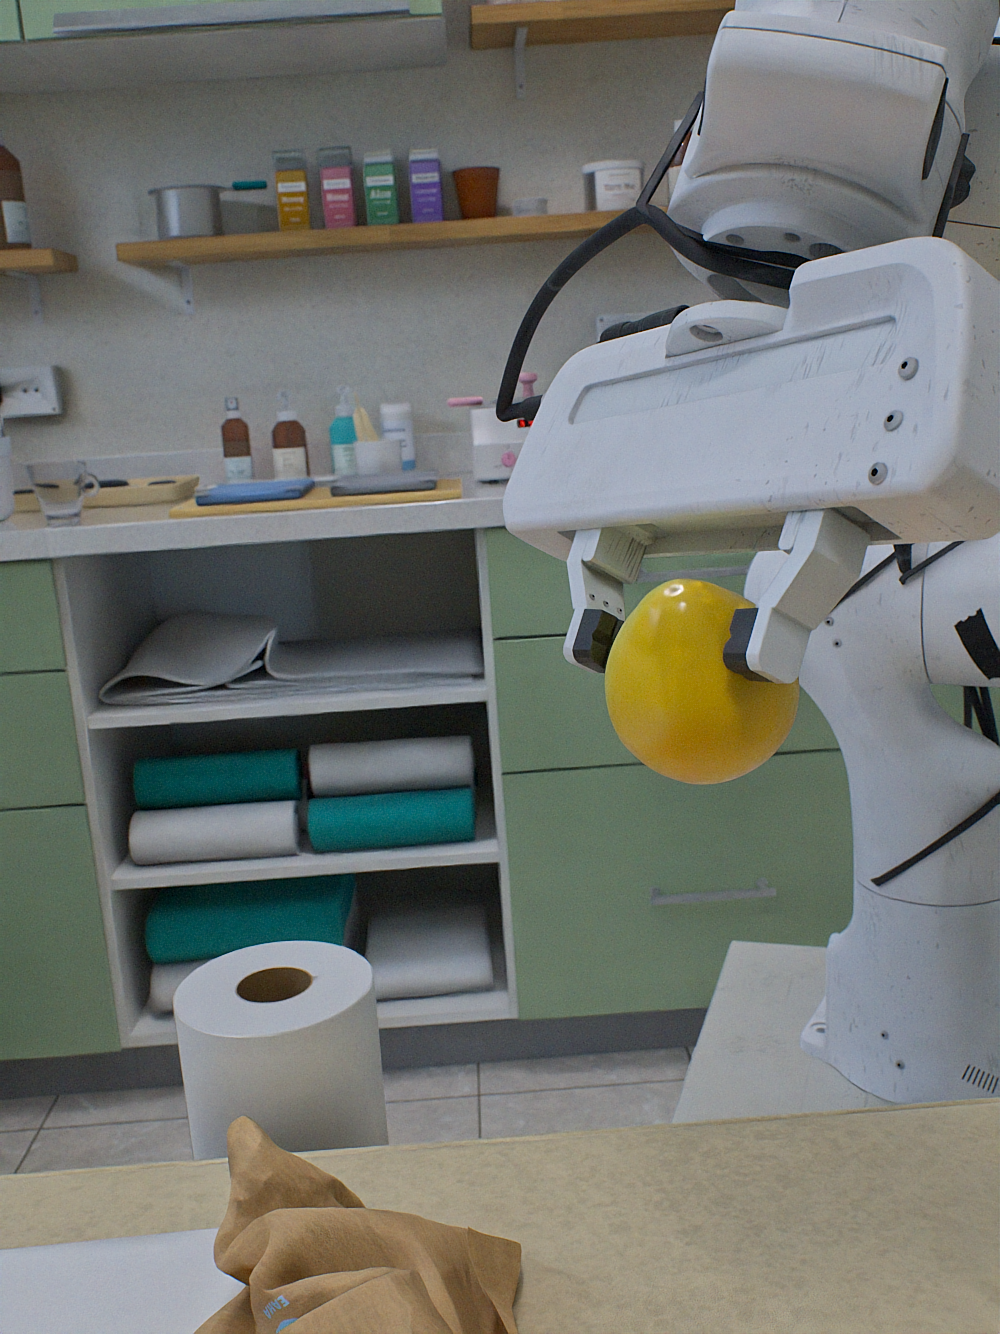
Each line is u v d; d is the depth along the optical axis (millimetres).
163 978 2022
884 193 391
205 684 1950
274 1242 494
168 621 2099
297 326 2253
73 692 1871
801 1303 535
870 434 349
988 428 333
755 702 387
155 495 2073
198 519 1794
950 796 835
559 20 2016
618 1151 648
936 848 842
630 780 1907
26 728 1862
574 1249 577
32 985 1947
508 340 2269
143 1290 567
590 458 450
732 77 360
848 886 1953
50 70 2021
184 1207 626
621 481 431
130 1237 603
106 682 2002
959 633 807
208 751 2398
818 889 1953
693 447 407
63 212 2201
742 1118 679
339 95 2175
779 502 371
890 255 355
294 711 1899
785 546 370
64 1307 560
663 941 1963
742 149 388
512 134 2197
